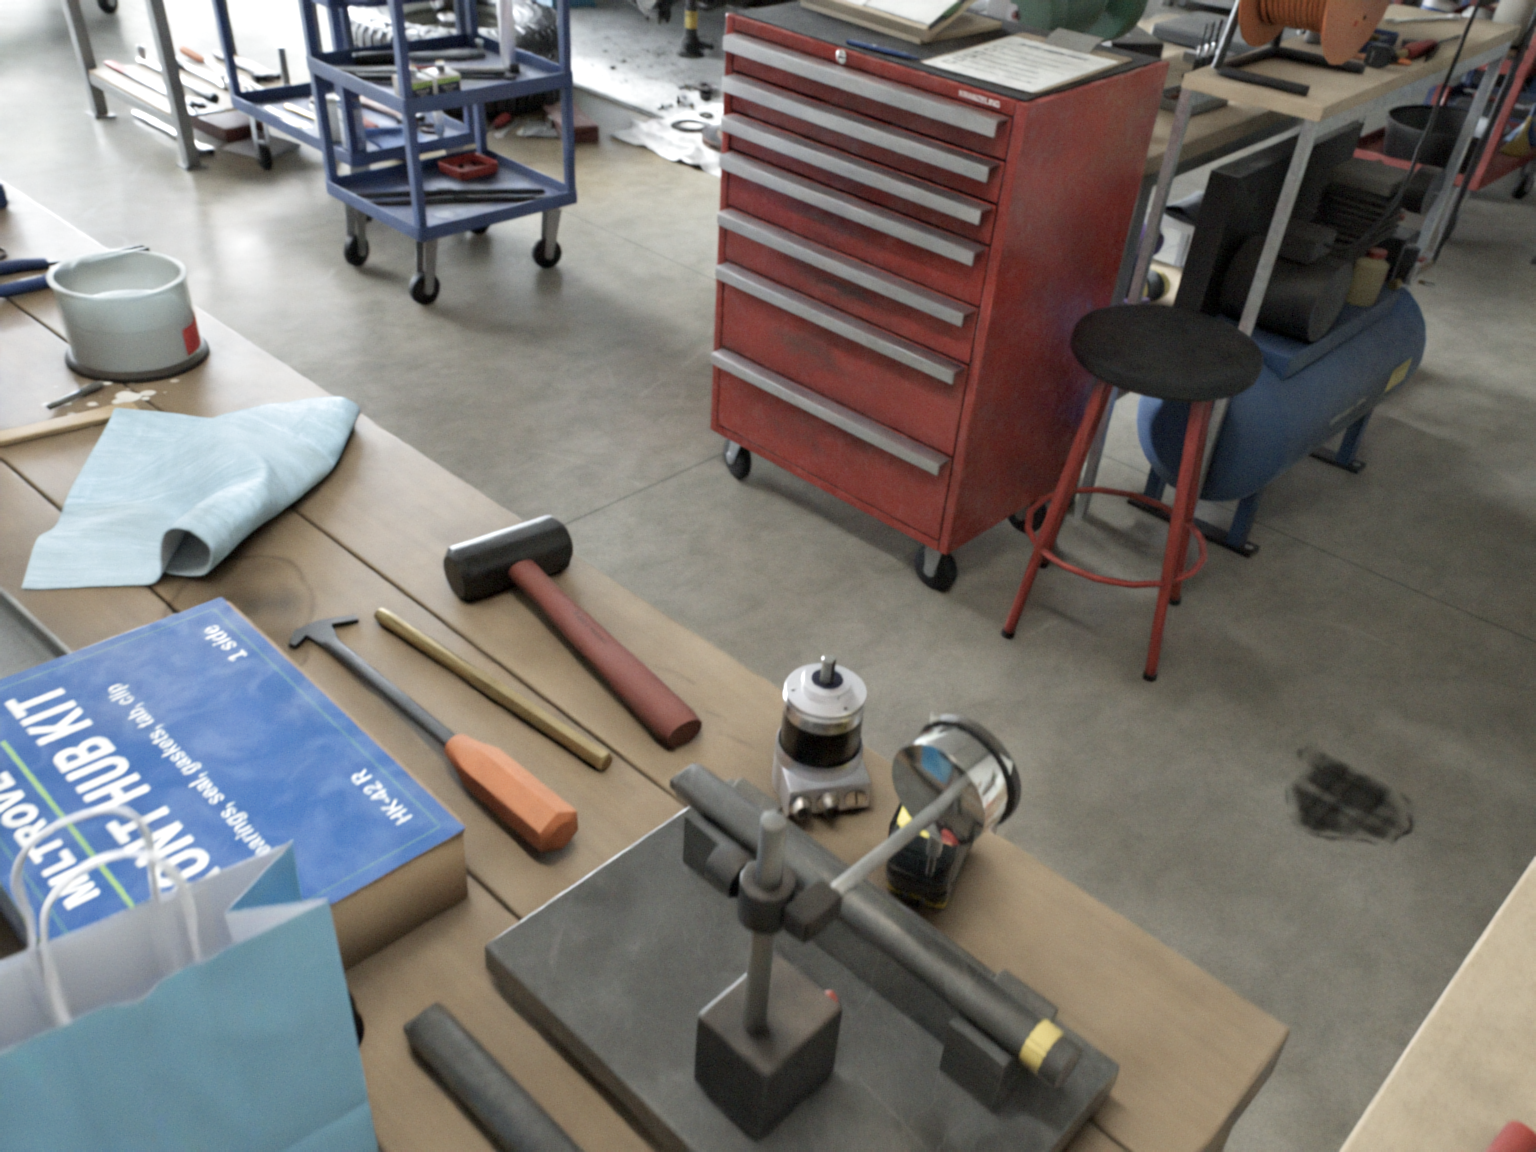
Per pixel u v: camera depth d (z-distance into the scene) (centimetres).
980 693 241.6
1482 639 266.5
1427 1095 75.6
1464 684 254.1
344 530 113.4
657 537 276.3
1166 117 269.9
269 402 130.4
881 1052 71.4
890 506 259.8
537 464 297.0
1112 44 294.2
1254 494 278.4
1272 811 221.9
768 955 62.0
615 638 100.0
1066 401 262.8
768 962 62.4
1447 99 479.1
